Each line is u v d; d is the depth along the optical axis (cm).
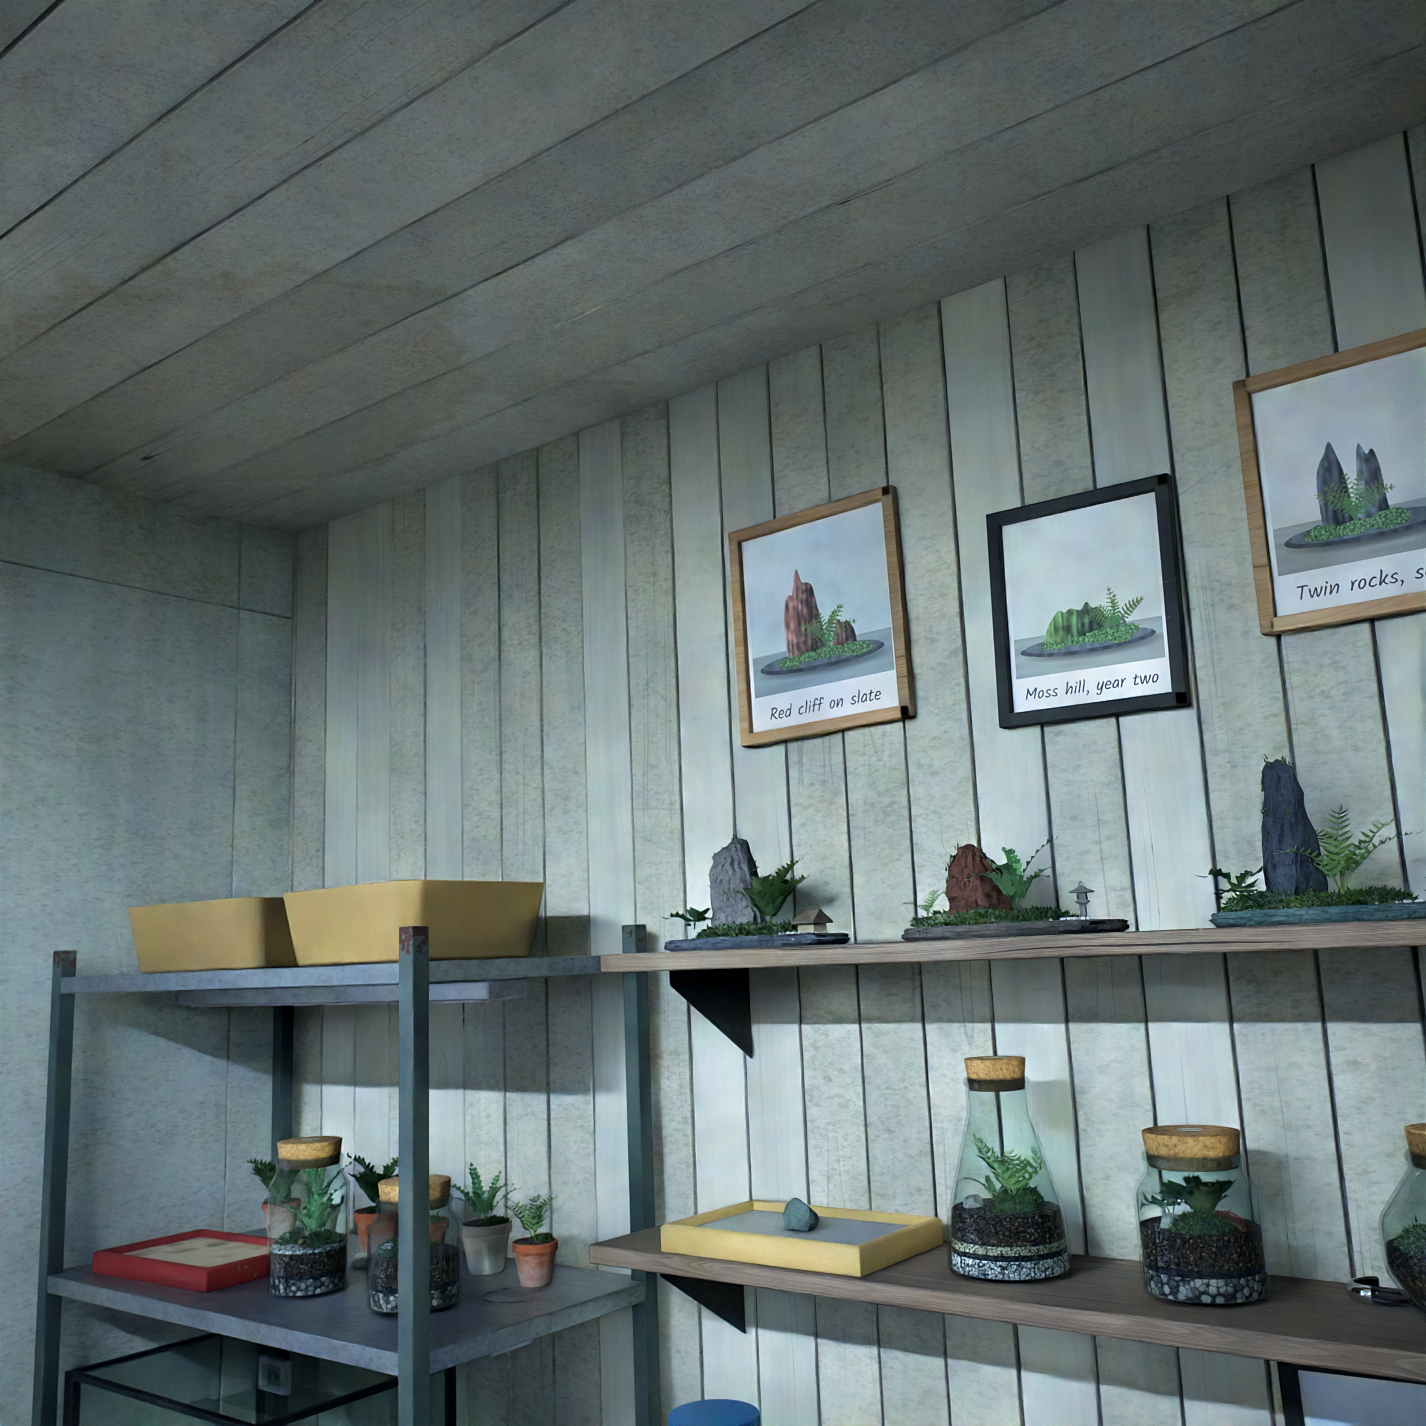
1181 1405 138.7
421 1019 152.7
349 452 213.7
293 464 217.8
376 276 159.9
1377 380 137.4
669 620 193.4
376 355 180.4
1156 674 147.9
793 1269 144.3
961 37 122.0
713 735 186.3
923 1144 159.5
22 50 118.8
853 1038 167.2
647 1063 181.6
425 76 124.4
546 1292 172.0
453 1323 158.8
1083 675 153.1
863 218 151.5
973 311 168.6
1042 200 149.2
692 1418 150.3
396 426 204.2
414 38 119.3
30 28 116.7
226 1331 166.4
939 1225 153.4
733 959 153.0
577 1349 188.6
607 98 128.6
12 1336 194.9
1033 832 155.6
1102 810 150.9
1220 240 150.0
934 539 168.0
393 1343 151.3
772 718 179.3
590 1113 192.2
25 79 122.6
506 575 216.0
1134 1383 141.6
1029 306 163.9
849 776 171.8
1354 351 138.1
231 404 194.3
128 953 216.6
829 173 142.5
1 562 209.4
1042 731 157.0
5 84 123.2
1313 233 143.9
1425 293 136.6
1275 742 140.2
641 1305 175.3
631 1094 180.5
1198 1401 137.3
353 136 133.8
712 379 192.1
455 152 136.2
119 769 219.8
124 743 221.1
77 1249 203.9
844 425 178.6
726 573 188.3
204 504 234.6
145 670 225.9
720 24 119.0
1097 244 159.1
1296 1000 136.0
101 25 116.1
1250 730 141.9
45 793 209.7
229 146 133.7
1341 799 135.7
